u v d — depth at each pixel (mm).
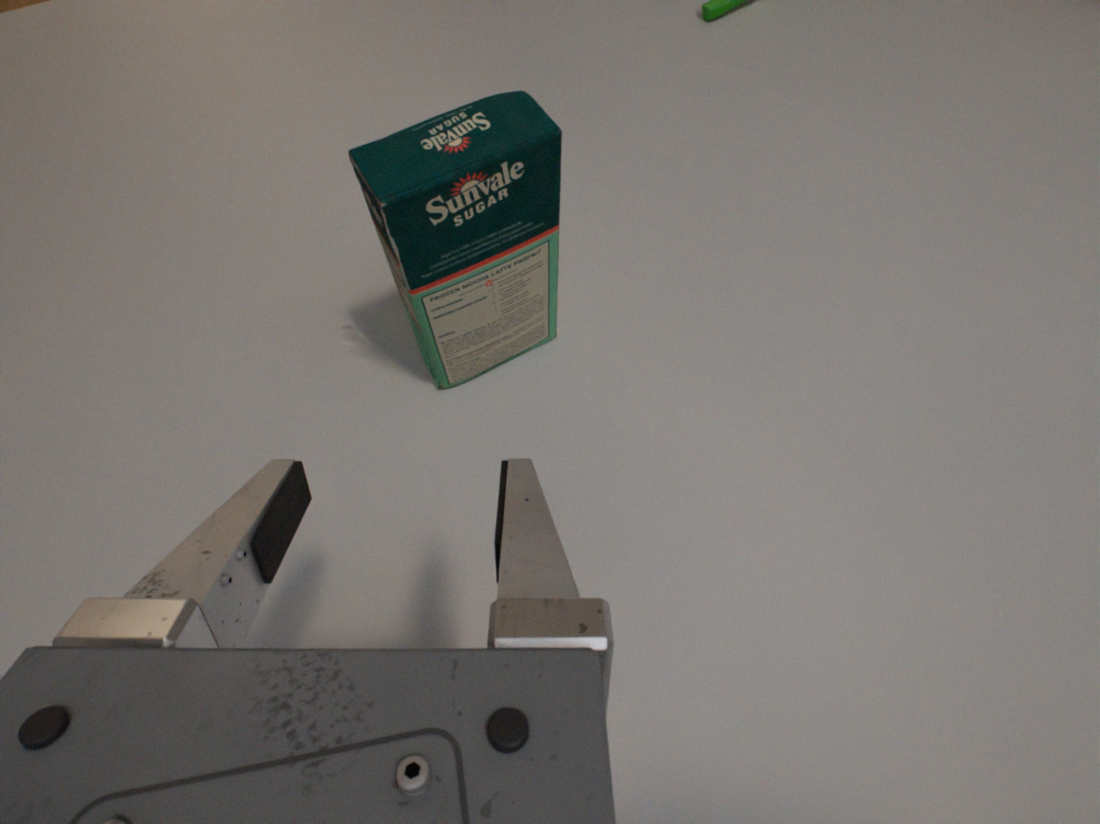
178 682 92
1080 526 365
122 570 352
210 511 369
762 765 309
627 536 363
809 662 332
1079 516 368
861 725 317
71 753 82
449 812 77
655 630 339
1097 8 611
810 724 318
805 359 418
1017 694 324
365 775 81
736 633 338
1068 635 337
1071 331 429
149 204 481
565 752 84
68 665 94
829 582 351
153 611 113
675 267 453
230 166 500
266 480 157
